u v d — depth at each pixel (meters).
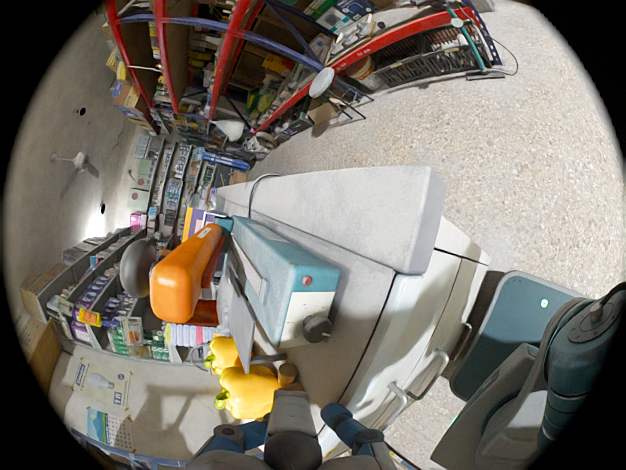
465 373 0.385
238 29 0.737
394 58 1.105
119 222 3.361
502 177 0.553
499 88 0.485
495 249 0.568
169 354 1.198
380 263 0.139
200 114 2.186
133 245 0.109
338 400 0.145
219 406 0.168
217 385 1.231
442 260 0.175
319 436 0.145
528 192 0.449
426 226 0.123
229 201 0.860
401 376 0.216
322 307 0.160
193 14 0.710
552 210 0.349
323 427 0.147
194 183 4.393
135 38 0.541
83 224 1.809
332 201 0.197
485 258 0.399
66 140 0.771
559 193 0.314
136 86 1.187
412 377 0.264
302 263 0.153
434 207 0.125
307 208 0.236
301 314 0.149
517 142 0.471
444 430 0.460
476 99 0.618
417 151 0.945
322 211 0.209
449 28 0.505
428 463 0.388
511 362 0.154
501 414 0.096
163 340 1.210
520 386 0.107
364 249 0.152
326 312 0.164
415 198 0.121
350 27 0.943
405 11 0.512
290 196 0.282
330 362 0.166
